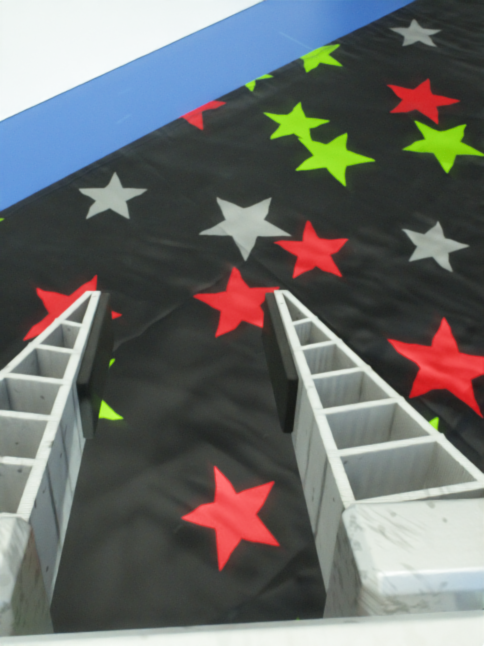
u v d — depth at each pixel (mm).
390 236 381
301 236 381
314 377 93
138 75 481
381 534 62
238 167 418
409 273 364
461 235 382
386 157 424
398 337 337
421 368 326
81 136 437
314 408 86
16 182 409
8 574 57
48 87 455
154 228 384
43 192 402
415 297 353
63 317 109
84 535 274
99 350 105
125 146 430
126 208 394
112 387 318
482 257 372
